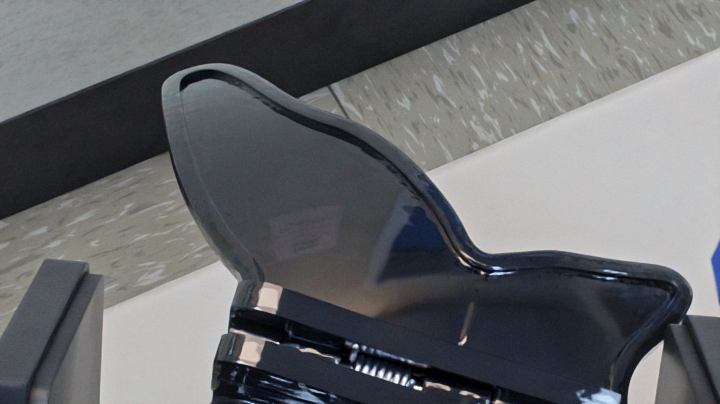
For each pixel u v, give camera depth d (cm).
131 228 128.8
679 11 137.3
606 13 137.6
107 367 34.7
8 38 116.6
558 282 22.1
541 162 36.9
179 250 127.5
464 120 132.6
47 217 129.8
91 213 129.7
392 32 133.6
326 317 20.3
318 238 21.9
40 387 18.8
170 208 129.6
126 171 131.7
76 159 128.4
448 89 134.3
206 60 126.6
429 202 22.3
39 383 18.8
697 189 36.3
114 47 121.7
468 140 131.5
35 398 18.7
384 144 23.1
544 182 36.6
